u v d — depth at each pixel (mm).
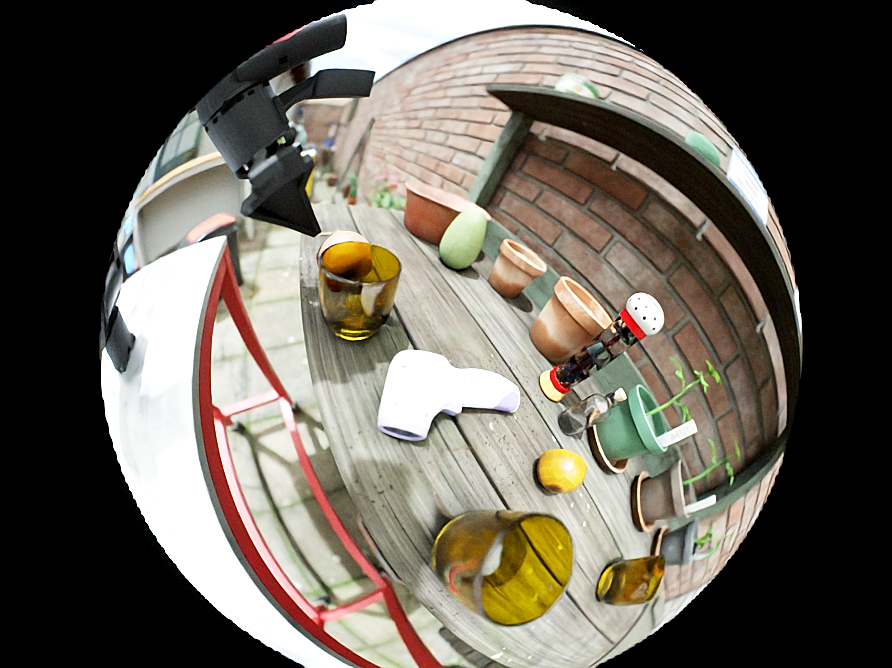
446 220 388
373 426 162
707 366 208
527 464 196
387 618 311
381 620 294
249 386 686
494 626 64
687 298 233
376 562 499
